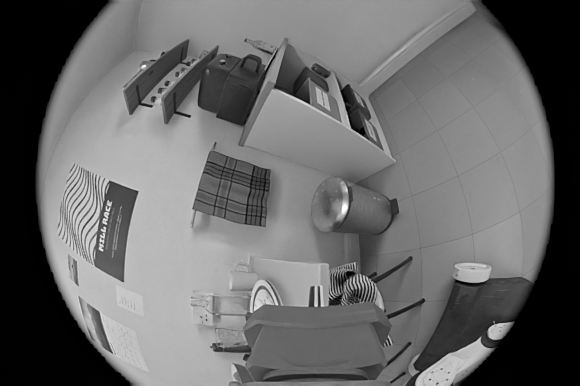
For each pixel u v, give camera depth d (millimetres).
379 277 516
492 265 230
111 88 429
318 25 746
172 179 591
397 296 630
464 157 498
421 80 754
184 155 658
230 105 698
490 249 273
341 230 723
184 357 267
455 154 550
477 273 231
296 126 708
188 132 705
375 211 753
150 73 520
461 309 211
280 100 578
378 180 1014
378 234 893
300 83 955
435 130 673
